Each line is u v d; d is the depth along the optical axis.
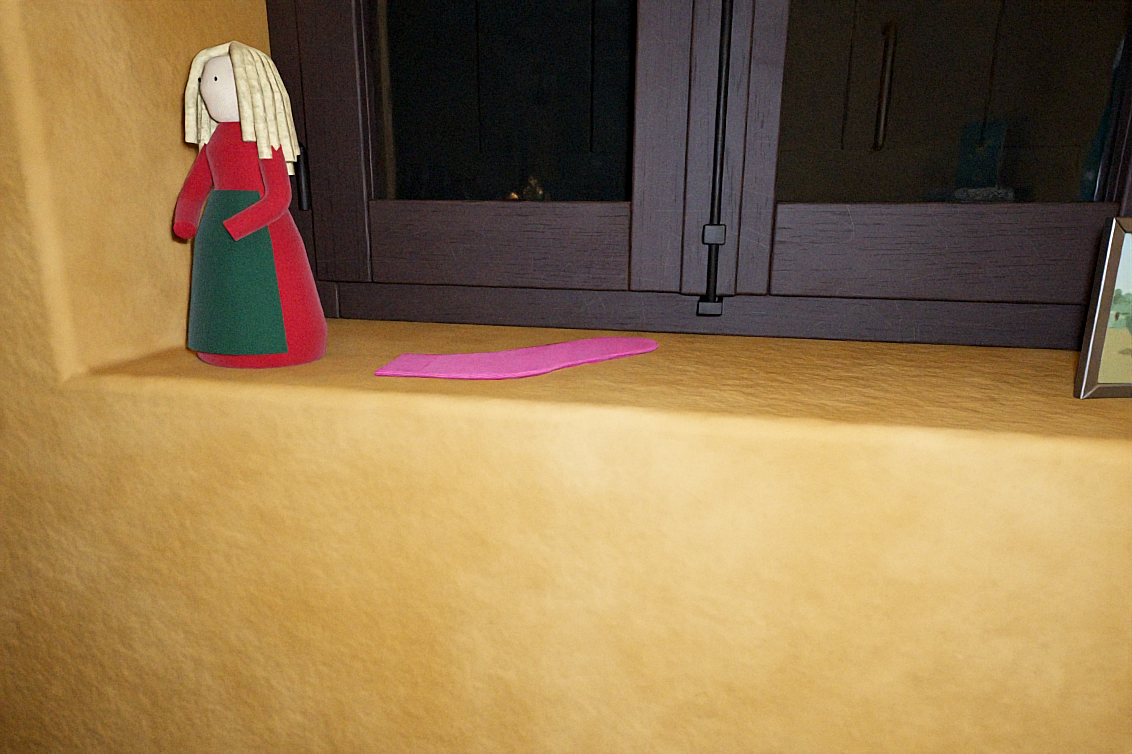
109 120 0.503
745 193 0.588
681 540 0.417
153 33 0.536
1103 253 0.420
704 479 0.406
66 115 0.471
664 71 0.580
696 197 0.585
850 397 0.438
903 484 0.383
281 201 0.477
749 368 0.512
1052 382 0.478
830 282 0.590
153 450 0.482
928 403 0.426
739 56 0.556
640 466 0.412
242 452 0.467
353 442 0.448
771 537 0.405
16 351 0.487
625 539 0.424
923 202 0.564
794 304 0.615
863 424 0.389
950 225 0.562
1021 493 0.372
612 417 0.412
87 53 0.484
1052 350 0.580
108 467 0.493
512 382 0.468
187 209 0.495
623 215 0.613
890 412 0.407
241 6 0.627
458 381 0.470
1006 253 0.558
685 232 0.593
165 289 0.559
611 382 0.470
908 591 0.396
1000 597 0.386
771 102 0.569
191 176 0.506
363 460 0.450
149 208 0.540
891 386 0.465
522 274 0.643
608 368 0.509
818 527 0.398
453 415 0.430
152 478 0.487
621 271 0.624
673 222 0.605
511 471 0.430
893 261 0.576
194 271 0.500
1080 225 0.544
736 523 0.408
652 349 0.563
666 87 0.583
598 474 0.419
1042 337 0.581
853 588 0.402
